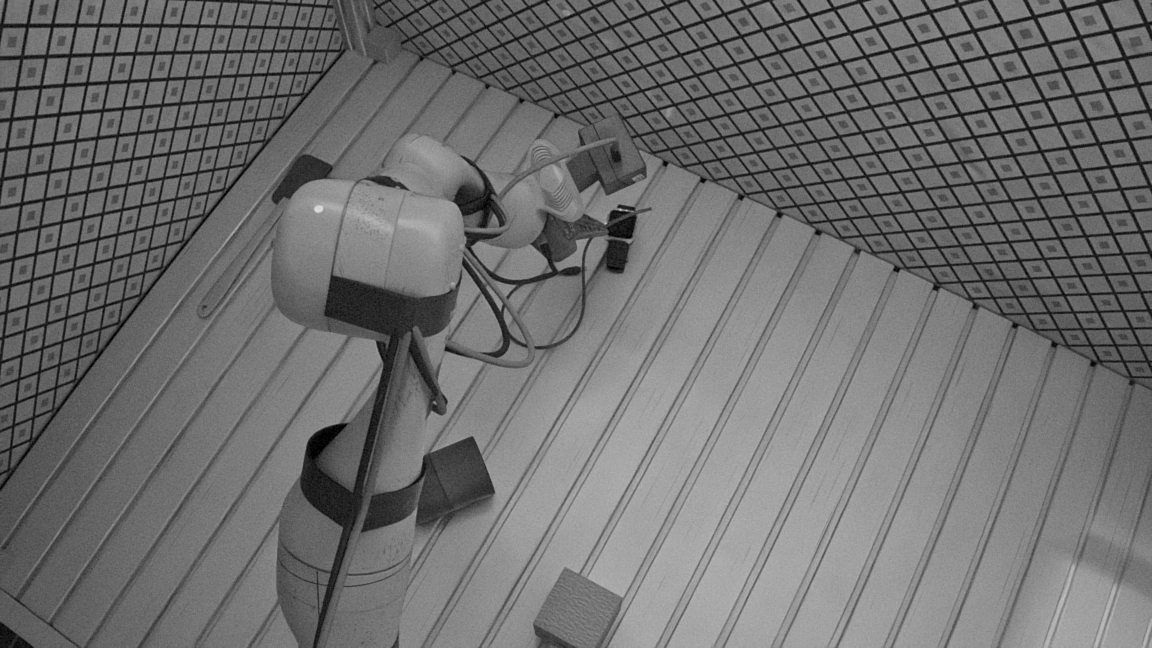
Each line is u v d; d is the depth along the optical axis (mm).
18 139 979
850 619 1110
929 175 1135
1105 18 845
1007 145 1034
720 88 1199
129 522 1161
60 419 1218
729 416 1216
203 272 1309
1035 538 1158
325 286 577
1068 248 1108
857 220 1270
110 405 1226
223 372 1248
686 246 1318
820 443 1213
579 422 1214
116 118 1101
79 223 1121
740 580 1131
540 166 940
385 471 632
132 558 1142
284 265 573
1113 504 1162
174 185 1254
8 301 1067
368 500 625
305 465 653
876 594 1122
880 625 1106
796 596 1134
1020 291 1214
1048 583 1123
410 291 580
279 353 1256
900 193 1187
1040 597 1116
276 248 576
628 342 1259
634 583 1143
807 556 1142
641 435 1207
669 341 1259
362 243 575
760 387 1232
